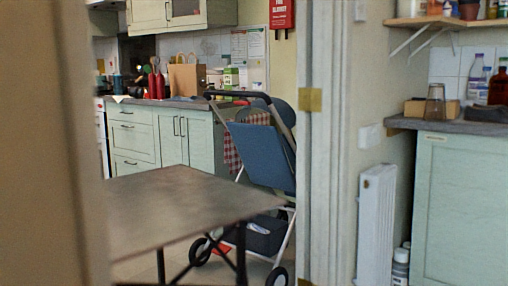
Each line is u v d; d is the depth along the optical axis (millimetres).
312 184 1564
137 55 3795
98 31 3757
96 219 731
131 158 3120
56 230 692
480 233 1605
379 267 1637
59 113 674
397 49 1696
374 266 1601
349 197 1578
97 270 743
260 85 2900
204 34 3190
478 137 1547
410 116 1765
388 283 1755
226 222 1197
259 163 2269
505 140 1492
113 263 976
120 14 3864
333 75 1426
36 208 662
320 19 1424
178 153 2734
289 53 2717
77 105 680
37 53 637
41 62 643
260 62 2867
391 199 1658
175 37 3415
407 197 2125
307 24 1482
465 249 1651
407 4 1598
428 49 2124
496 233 1568
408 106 1763
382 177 1552
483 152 1552
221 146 2555
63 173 690
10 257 639
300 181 1596
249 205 1323
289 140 2047
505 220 1540
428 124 1633
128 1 3244
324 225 1537
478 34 1992
